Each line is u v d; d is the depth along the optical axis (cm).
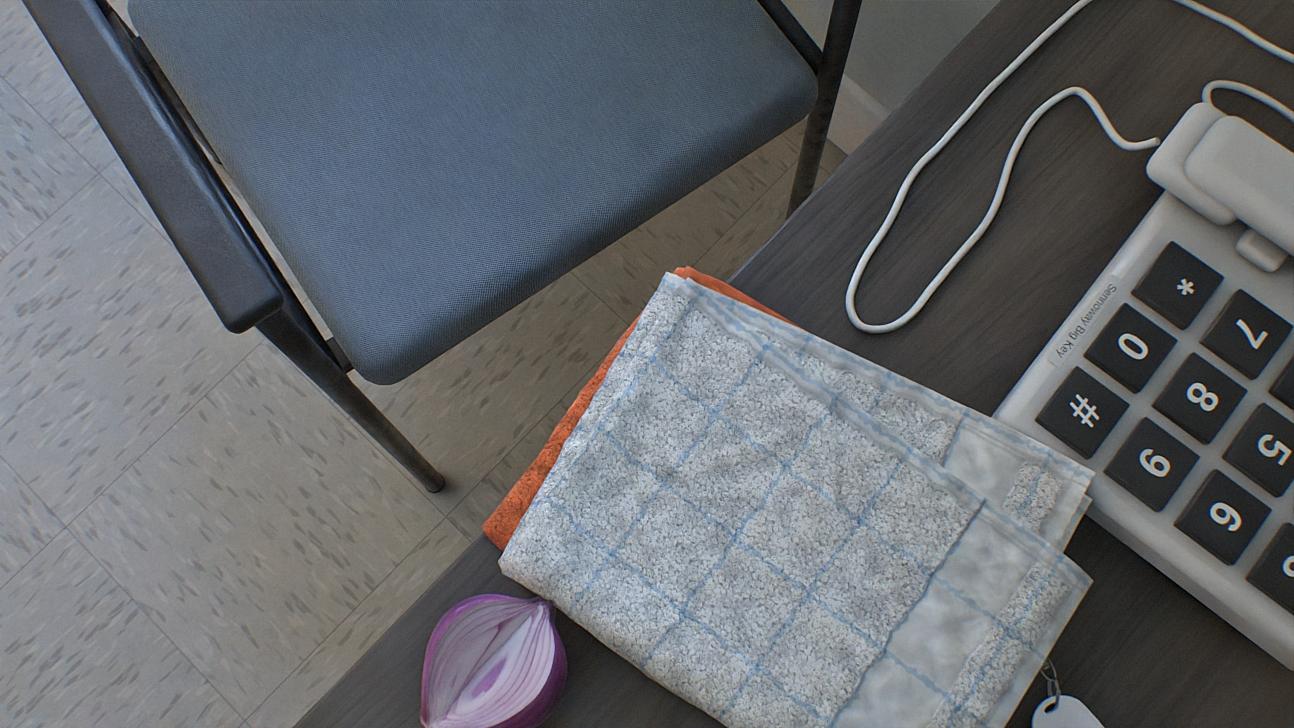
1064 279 70.2
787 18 110.5
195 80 105.4
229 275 77.7
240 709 136.3
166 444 144.1
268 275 78.1
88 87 81.2
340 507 141.9
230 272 77.7
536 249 101.0
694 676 61.6
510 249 100.9
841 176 72.0
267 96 104.8
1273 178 63.9
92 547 141.1
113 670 137.6
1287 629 61.2
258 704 136.4
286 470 143.1
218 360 146.6
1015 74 73.6
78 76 81.4
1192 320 64.7
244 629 138.5
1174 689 64.3
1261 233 64.7
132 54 110.6
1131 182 71.7
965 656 61.9
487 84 104.8
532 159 103.0
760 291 70.3
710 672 61.6
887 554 63.3
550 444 66.2
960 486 64.1
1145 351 64.3
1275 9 74.4
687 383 65.7
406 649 65.5
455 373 145.8
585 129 103.6
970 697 61.5
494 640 61.3
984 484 64.4
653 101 104.2
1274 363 64.7
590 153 103.0
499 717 59.1
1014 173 71.9
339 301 100.1
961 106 73.1
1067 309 69.7
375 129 103.9
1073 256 70.6
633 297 147.9
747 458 64.6
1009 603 62.5
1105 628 65.2
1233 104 72.8
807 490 64.2
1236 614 62.3
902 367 69.0
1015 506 64.0
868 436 64.8
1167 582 65.8
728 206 150.7
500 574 66.4
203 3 107.2
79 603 139.5
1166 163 65.6
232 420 144.7
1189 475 63.2
